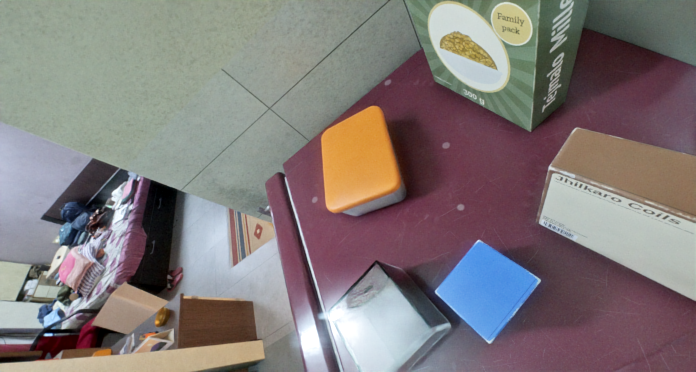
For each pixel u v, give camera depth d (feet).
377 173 1.024
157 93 1.200
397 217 1.108
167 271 9.876
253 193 1.921
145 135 1.314
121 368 3.796
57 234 13.497
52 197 11.981
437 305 0.879
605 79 0.903
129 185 11.509
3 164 10.177
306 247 1.305
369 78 1.599
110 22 0.960
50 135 1.141
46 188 11.572
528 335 0.720
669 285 0.596
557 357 0.668
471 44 0.863
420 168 1.153
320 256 1.232
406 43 1.524
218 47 1.166
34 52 0.930
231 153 1.597
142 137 1.315
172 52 1.109
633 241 0.537
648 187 0.413
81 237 12.217
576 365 0.642
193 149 1.477
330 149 1.238
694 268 0.473
